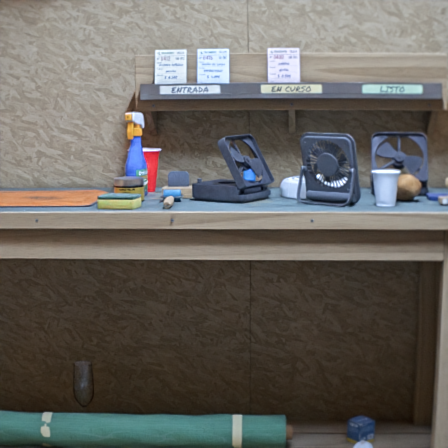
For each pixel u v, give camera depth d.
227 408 2.971
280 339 2.913
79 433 2.675
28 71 2.897
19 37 2.885
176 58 2.677
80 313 2.992
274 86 2.612
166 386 2.988
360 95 2.582
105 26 2.842
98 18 2.841
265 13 2.768
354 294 2.858
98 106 2.883
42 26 2.870
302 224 2.300
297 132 2.809
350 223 2.283
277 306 2.898
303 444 2.701
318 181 2.452
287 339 2.909
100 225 2.373
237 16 2.781
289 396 2.936
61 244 2.426
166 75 2.678
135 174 2.638
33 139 2.928
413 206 2.361
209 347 2.949
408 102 2.606
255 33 2.782
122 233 2.399
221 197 2.490
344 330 2.879
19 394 3.065
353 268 2.847
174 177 2.638
